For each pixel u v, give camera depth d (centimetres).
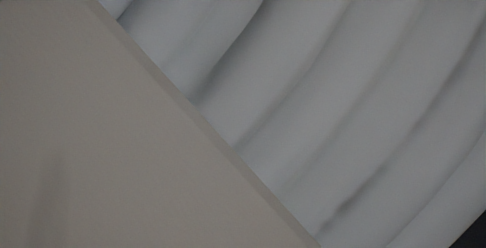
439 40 10.1
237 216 7.2
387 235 10.9
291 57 10.2
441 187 10.9
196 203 6.8
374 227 10.8
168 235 6.2
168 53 10.5
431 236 11.0
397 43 10.2
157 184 6.5
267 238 7.4
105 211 5.8
